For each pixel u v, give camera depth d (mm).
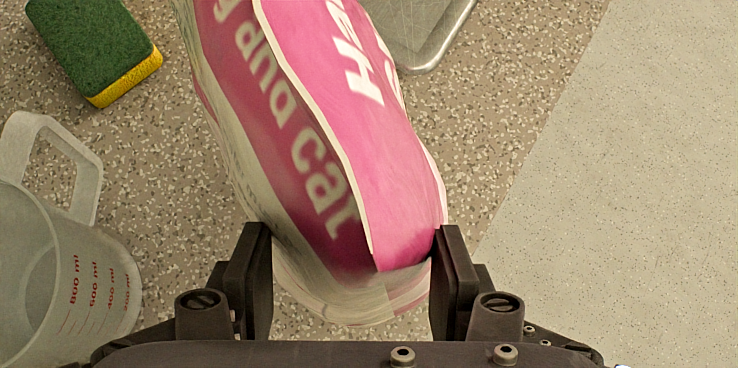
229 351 117
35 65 478
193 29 190
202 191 461
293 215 163
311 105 123
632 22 1506
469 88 483
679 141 1443
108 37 453
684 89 1472
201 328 138
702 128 1452
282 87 150
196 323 140
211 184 462
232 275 156
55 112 471
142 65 460
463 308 160
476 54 490
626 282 1369
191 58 222
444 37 488
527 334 150
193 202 459
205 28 173
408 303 315
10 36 483
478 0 499
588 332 1344
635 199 1410
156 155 465
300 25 156
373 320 324
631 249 1385
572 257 1378
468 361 116
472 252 456
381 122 171
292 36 153
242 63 161
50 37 452
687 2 1524
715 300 1365
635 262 1379
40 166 461
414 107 479
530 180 1413
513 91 484
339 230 144
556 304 1355
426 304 448
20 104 471
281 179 161
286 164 156
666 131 1448
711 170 1430
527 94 484
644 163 1429
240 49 160
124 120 471
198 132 470
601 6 502
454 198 465
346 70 162
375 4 494
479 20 496
